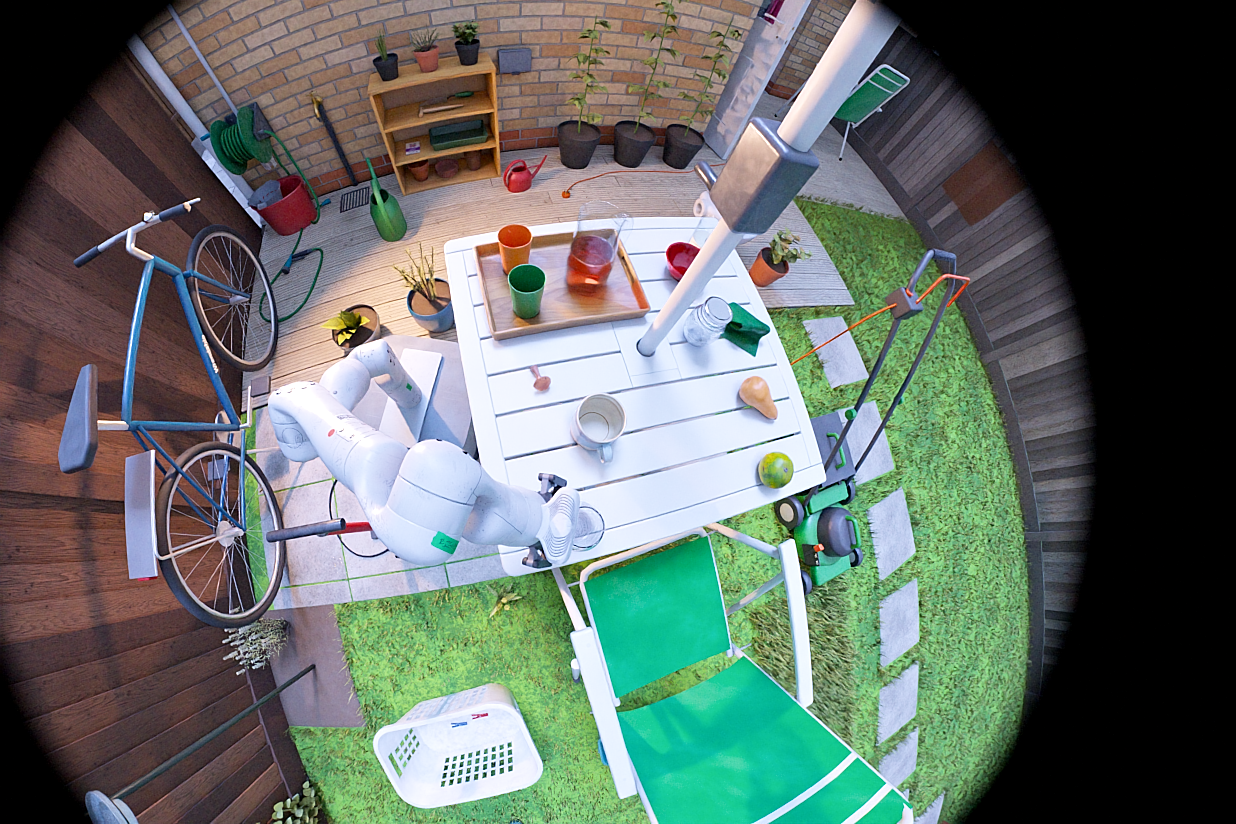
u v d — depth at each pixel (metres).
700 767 0.554
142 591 0.687
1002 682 1.018
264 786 0.820
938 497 1.334
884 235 1.756
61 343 0.488
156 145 0.711
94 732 0.360
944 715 1.029
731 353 0.677
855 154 2.015
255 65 0.779
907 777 0.971
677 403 0.652
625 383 0.658
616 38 1.048
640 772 0.582
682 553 0.894
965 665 1.105
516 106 1.422
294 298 1.504
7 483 0.316
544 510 0.382
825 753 0.433
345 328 1.257
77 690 0.368
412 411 1.068
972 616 1.159
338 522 0.688
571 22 0.961
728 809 0.429
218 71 0.714
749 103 1.315
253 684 1.021
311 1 0.617
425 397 1.077
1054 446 0.996
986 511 1.316
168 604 0.779
